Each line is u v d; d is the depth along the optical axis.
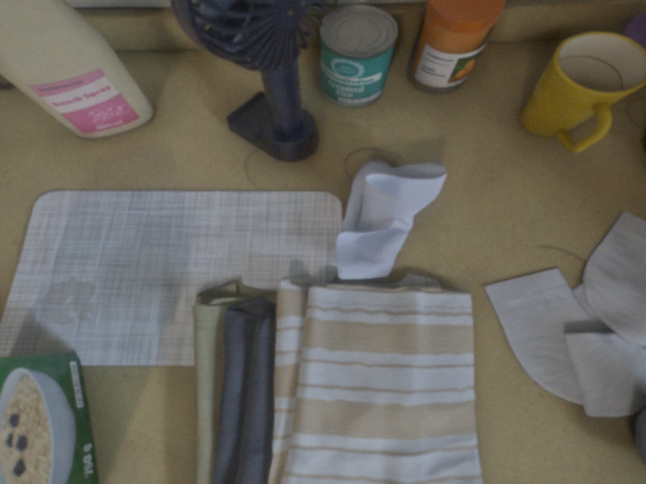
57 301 0.364
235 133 0.426
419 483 0.286
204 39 0.245
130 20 0.423
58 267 0.375
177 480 0.318
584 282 0.368
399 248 0.372
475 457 0.309
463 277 0.374
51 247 0.382
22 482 0.250
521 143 0.424
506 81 0.452
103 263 0.377
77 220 0.392
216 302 0.344
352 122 0.433
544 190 0.405
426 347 0.326
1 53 0.305
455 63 0.393
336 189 0.405
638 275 0.370
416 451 0.295
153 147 0.423
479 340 0.355
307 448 0.290
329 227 0.389
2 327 0.357
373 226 0.364
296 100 0.337
